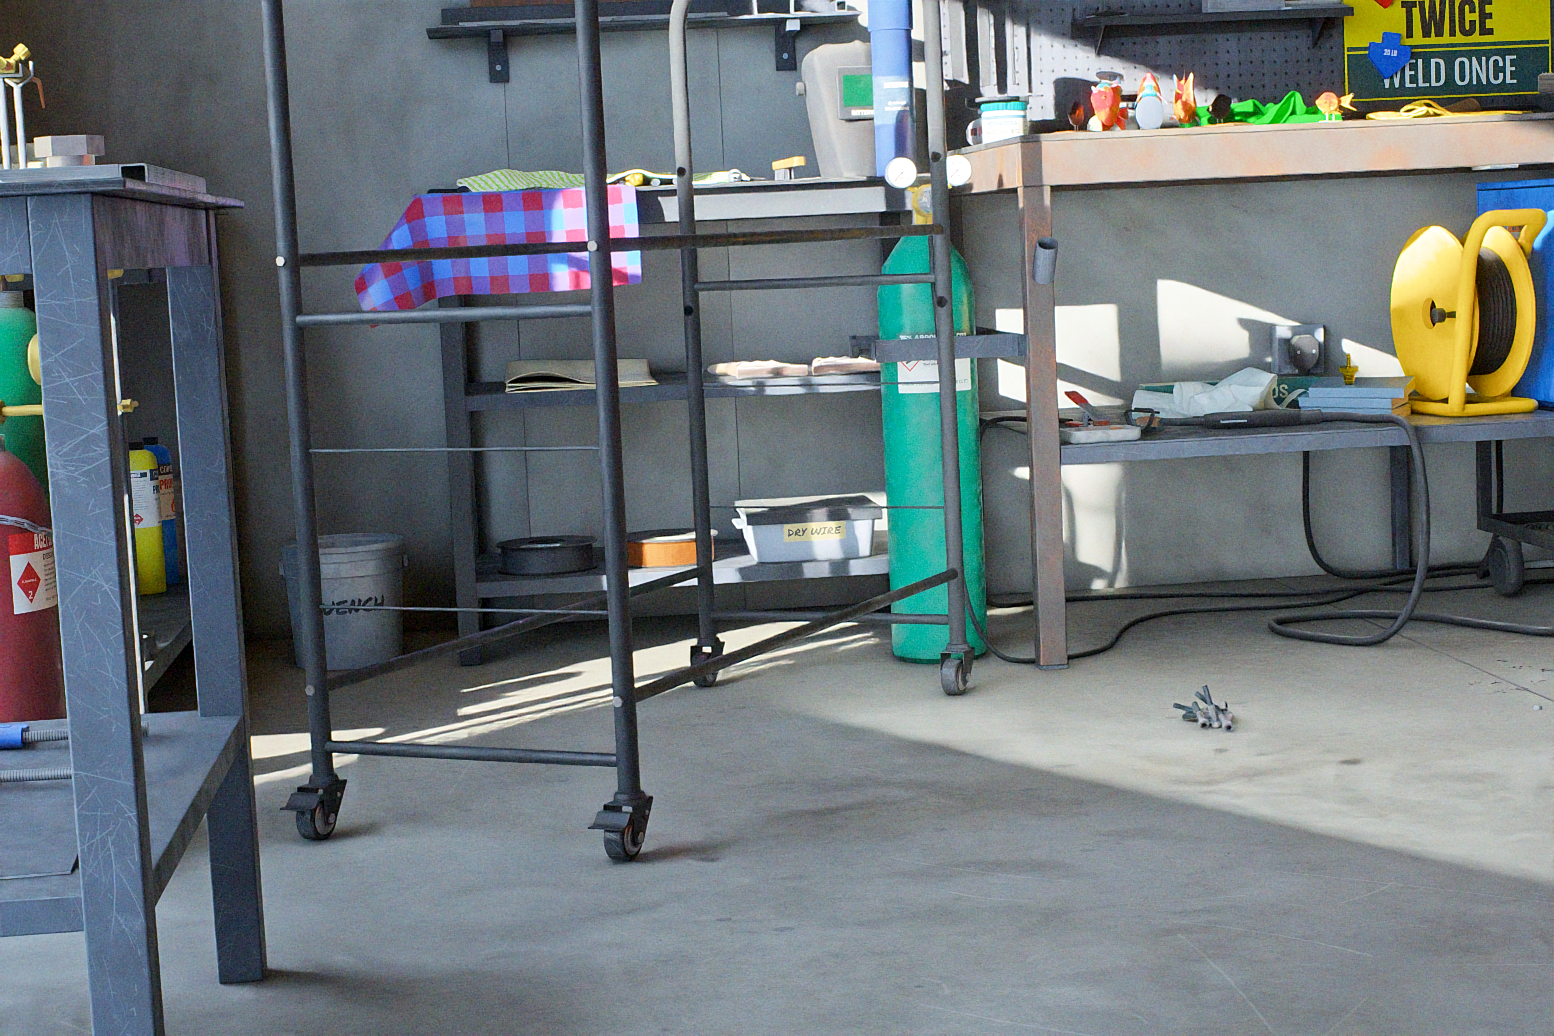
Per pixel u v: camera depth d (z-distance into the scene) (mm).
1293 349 5509
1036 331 4559
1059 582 4609
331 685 3555
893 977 2755
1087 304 5546
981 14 5398
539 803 3706
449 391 4914
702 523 4589
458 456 4928
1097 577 5609
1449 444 5663
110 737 2027
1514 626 4765
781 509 5057
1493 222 4662
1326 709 4125
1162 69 5492
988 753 3908
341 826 3616
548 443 5455
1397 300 5018
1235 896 3016
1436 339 4878
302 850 3480
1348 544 5662
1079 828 3394
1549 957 2710
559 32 5324
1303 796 3517
